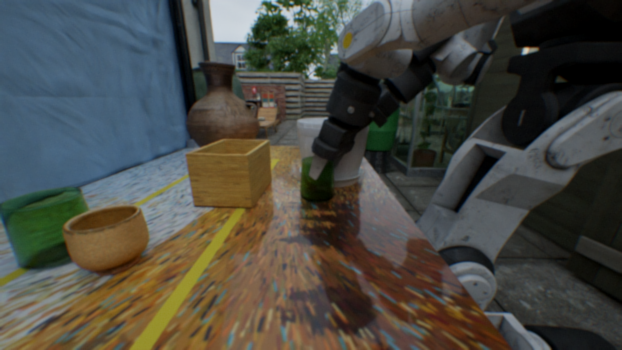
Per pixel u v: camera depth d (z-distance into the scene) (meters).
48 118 0.527
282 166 0.785
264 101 7.246
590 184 1.350
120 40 0.704
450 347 0.215
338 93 0.396
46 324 0.232
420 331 0.229
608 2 0.288
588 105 0.328
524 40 0.414
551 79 0.359
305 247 0.357
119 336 0.221
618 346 0.898
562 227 1.504
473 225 0.419
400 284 0.287
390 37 0.295
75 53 0.573
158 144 0.896
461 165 0.480
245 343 0.216
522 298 1.112
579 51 0.316
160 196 0.535
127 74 0.730
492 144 0.425
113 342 0.215
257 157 0.506
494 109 2.093
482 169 0.469
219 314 0.245
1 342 0.214
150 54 0.831
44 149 0.524
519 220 0.414
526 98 0.397
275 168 0.761
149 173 0.696
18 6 0.470
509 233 0.422
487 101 2.182
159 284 0.283
